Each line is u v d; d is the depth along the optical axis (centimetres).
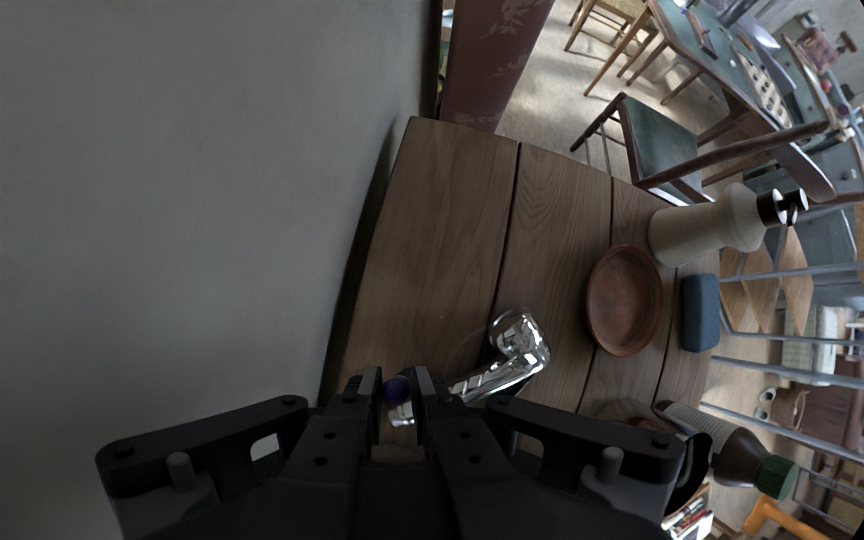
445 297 23.9
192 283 7.1
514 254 24.4
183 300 6.7
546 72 117.3
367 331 23.4
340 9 9.8
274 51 7.3
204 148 6.2
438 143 25.8
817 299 74.0
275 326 13.8
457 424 5.3
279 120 9.6
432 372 23.0
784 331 87.0
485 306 23.8
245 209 9.3
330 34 10.2
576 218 24.9
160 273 5.6
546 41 121.7
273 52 7.3
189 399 7.0
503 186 25.3
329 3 8.8
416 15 21.8
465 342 23.4
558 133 111.4
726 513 76.5
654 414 16.4
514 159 25.7
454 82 34.7
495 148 25.8
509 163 25.6
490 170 25.5
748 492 77.6
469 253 24.4
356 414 6.5
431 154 25.7
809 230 61.5
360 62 14.9
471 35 25.4
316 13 8.4
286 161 11.3
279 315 14.2
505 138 26.0
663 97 119.4
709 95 124.1
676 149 62.4
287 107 9.8
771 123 37.2
